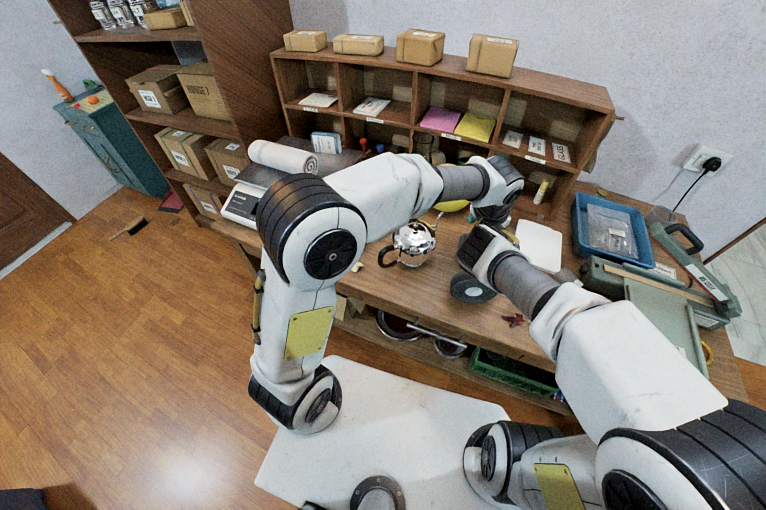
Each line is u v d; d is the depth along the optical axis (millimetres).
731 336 1345
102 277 1651
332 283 273
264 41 925
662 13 591
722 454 97
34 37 1437
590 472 161
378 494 335
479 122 853
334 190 252
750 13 516
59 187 1829
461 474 410
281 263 228
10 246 1698
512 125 866
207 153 1290
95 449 1049
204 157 1384
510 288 281
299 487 399
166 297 1565
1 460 985
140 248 1809
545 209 895
